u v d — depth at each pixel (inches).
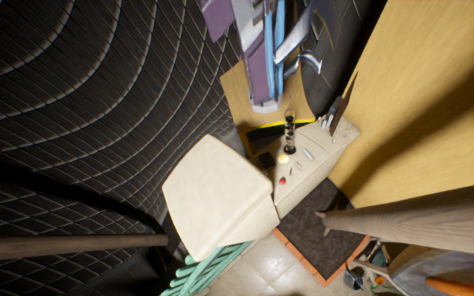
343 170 39.49
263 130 58.70
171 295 20.25
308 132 20.41
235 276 58.13
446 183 18.46
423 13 14.68
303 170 20.39
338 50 56.11
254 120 22.85
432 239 7.19
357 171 32.49
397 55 15.55
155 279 63.93
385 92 16.44
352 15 55.99
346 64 55.54
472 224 6.24
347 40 55.86
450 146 16.52
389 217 9.83
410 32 15.05
